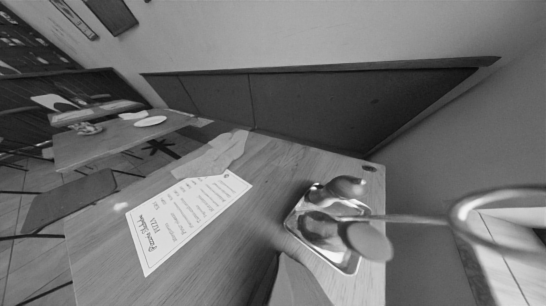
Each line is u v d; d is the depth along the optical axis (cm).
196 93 117.1
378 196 26.6
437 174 32.7
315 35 48.0
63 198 64.0
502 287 15.6
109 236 24.2
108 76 193.0
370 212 22.2
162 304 16.8
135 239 23.3
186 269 19.5
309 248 18.5
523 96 26.1
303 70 55.0
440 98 45.4
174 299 17.1
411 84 42.5
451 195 27.1
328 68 49.8
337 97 57.5
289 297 8.6
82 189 68.0
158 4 69.1
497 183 21.9
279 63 63.2
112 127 71.2
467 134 31.9
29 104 156.6
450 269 20.9
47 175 140.9
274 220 24.3
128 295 17.7
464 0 29.9
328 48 49.2
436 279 21.6
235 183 32.2
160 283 18.4
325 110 65.4
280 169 35.1
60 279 67.9
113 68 183.3
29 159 172.0
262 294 13.3
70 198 63.7
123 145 53.3
